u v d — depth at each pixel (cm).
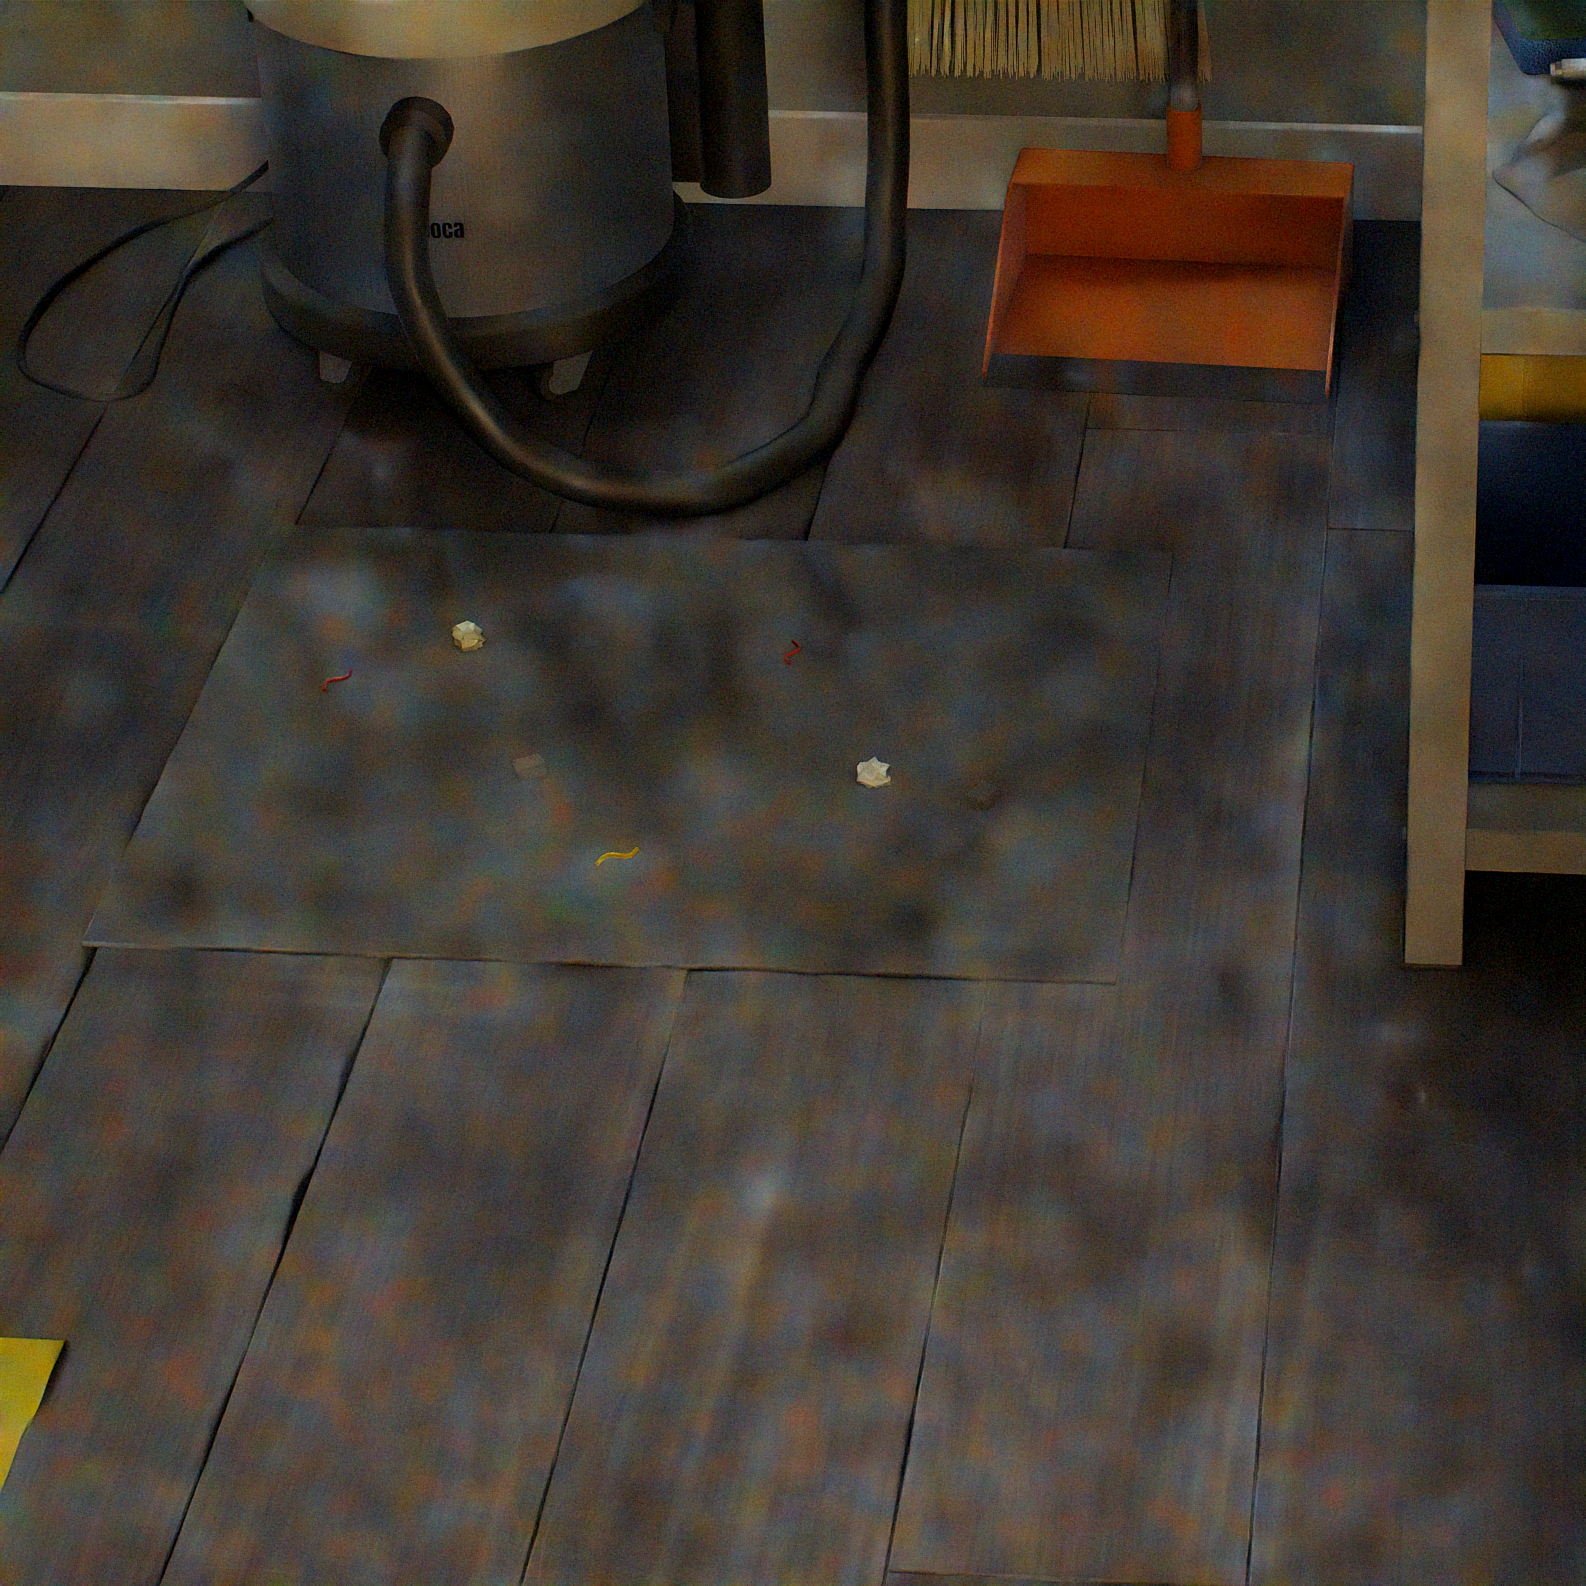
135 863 293.1
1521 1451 243.6
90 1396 248.6
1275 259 366.5
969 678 311.9
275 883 291.0
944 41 364.9
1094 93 372.4
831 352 345.7
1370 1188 263.4
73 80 379.0
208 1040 277.0
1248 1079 272.6
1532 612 276.2
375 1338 252.6
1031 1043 275.9
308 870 292.2
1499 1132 267.8
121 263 369.7
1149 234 366.9
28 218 377.2
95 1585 235.7
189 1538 238.7
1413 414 345.2
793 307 361.7
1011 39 364.7
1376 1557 236.6
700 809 298.0
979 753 303.6
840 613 319.6
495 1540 238.3
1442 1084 272.0
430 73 330.2
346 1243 259.8
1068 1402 247.4
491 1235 260.4
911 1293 255.5
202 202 379.5
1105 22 363.5
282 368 353.5
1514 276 265.0
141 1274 257.6
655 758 303.4
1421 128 371.0
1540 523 296.0
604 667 313.6
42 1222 261.8
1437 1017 277.9
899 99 347.1
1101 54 366.0
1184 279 364.7
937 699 309.6
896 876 291.0
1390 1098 270.8
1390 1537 237.9
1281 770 302.2
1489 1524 238.7
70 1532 239.2
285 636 317.6
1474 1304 254.2
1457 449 265.5
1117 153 363.8
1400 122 371.5
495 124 332.7
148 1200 263.4
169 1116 270.4
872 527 331.0
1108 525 330.9
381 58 330.1
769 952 283.8
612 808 298.2
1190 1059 274.4
